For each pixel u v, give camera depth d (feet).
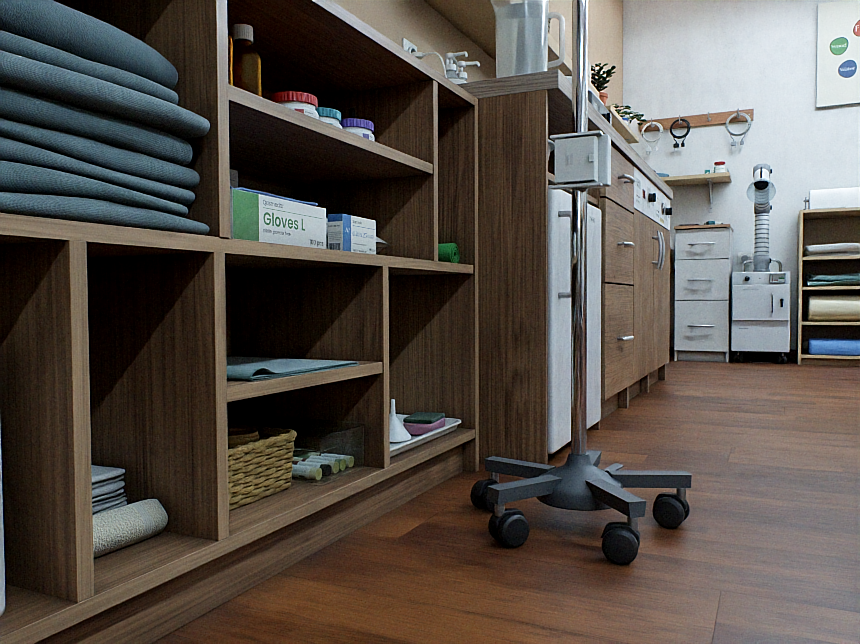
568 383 5.462
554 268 5.085
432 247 4.387
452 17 7.093
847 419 7.126
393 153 3.914
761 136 14.294
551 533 3.699
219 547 2.698
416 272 4.720
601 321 6.575
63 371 2.144
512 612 2.767
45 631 2.053
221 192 2.691
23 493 2.244
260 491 3.241
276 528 3.008
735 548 3.463
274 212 3.134
